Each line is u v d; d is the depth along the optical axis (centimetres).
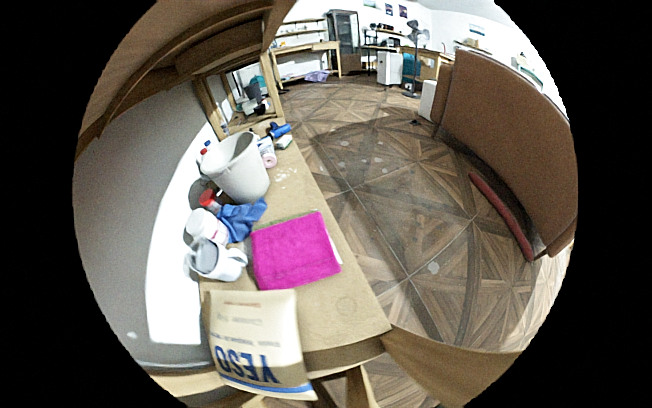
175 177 43.4
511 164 38.3
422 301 38.2
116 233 10.2
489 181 64.4
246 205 52.7
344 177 80.1
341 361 21.1
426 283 42.0
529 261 22.3
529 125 18.8
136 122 19.7
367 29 227.2
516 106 22.6
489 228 47.0
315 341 25.3
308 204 51.9
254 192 52.0
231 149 54.4
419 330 31.4
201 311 29.6
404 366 10.0
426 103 106.9
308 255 36.7
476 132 56.0
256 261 36.7
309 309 31.0
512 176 39.1
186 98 55.0
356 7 173.1
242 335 18.5
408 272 46.3
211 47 30.9
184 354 10.8
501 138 40.5
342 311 30.0
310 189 56.1
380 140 99.2
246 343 17.3
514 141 32.4
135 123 19.2
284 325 22.4
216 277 28.5
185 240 39.7
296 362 17.2
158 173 33.0
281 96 216.6
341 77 280.5
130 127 17.0
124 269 9.2
